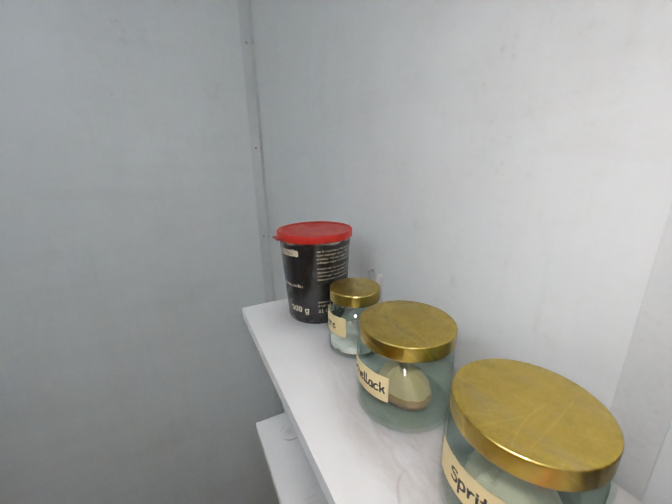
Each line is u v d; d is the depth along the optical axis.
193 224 0.994
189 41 0.869
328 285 0.437
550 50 0.234
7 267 0.816
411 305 0.318
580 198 0.231
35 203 0.809
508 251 0.290
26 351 0.880
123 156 0.868
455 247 0.346
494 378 0.211
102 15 0.776
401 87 0.385
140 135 0.873
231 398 1.215
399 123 0.398
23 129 0.764
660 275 0.197
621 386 0.225
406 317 0.295
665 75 0.183
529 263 0.273
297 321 0.465
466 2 0.290
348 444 0.263
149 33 0.826
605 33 0.205
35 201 0.808
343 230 0.448
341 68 0.503
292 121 0.733
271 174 0.958
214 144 0.963
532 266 0.271
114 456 1.067
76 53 0.773
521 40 0.252
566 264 0.247
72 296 0.896
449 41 0.313
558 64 0.231
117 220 0.899
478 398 0.194
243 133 0.992
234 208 1.038
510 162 0.275
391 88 0.402
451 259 0.354
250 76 0.959
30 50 0.736
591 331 0.238
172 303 1.026
